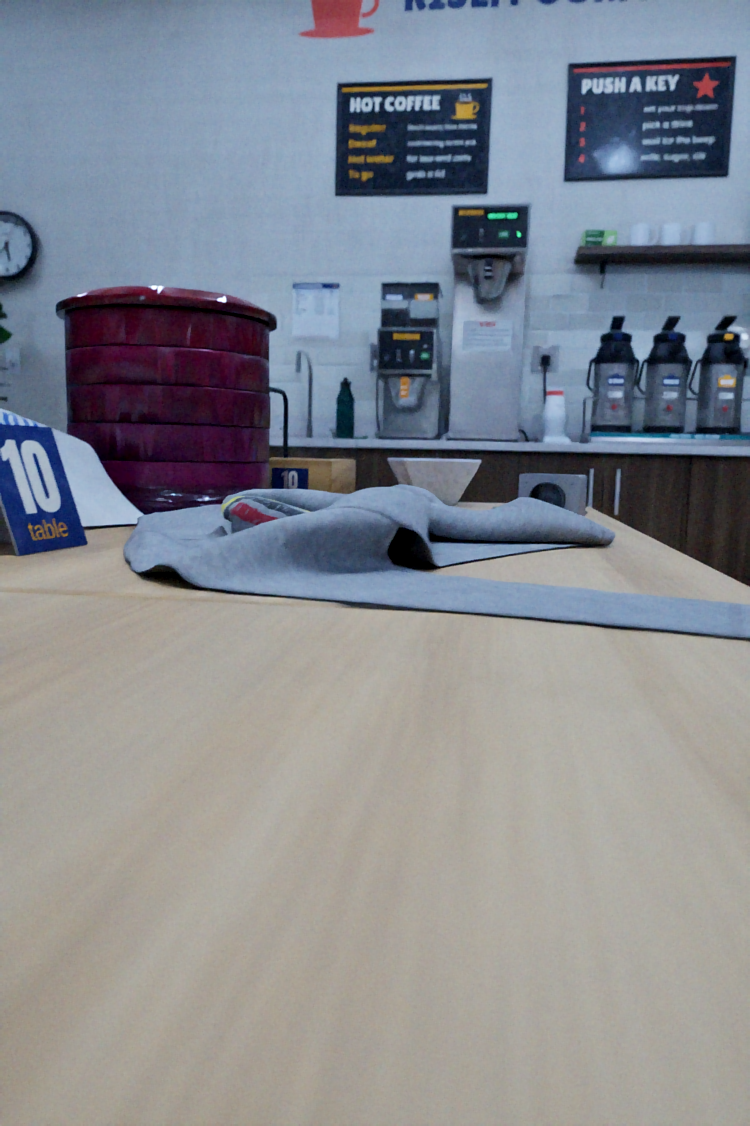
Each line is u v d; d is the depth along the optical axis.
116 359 0.658
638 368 3.266
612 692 0.198
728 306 3.461
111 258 3.799
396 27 3.512
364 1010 0.082
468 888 0.106
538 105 3.473
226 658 0.222
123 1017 0.081
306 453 3.136
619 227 3.488
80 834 0.119
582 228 3.508
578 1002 0.084
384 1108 0.070
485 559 0.453
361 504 0.376
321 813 0.127
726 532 2.964
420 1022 0.081
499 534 0.511
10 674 0.202
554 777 0.144
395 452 3.090
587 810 0.131
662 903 0.104
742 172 3.398
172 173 3.714
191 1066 0.074
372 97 3.554
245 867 0.110
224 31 3.609
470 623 0.277
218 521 0.573
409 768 0.147
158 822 0.123
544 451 3.011
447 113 3.521
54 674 0.202
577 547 0.527
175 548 0.418
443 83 3.505
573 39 3.424
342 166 3.606
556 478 0.699
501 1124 0.069
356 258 3.650
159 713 0.174
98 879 0.106
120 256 3.792
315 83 3.584
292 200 3.657
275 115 3.623
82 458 0.624
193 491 0.676
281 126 3.625
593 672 0.216
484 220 3.043
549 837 0.121
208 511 0.593
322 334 3.699
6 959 0.089
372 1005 0.083
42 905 0.100
